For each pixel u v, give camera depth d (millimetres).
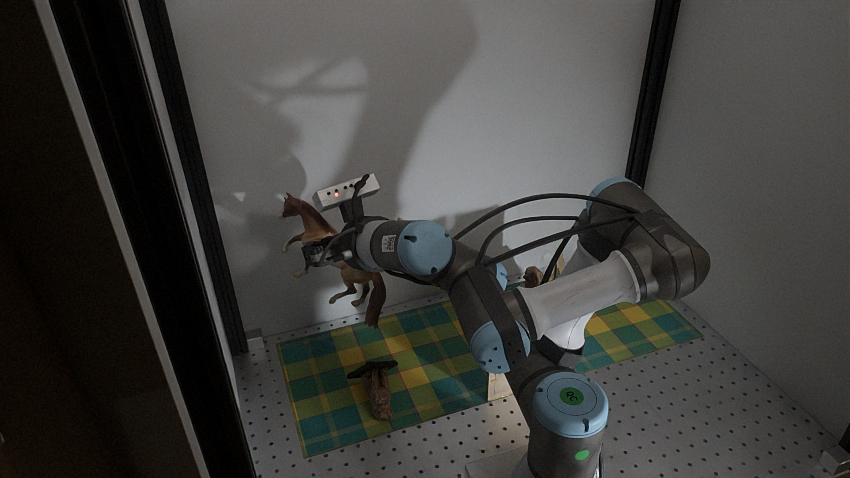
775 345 1037
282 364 1117
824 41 845
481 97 1072
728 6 983
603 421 744
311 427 1000
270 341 1168
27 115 992
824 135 874
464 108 1071
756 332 1070
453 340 1158
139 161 336
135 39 316
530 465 819
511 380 850
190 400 423
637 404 1025
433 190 1137
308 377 1089
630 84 1167
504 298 692
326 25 919
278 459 952
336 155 1034
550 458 771
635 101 1192
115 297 1209
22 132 1002
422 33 976
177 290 384
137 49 309
